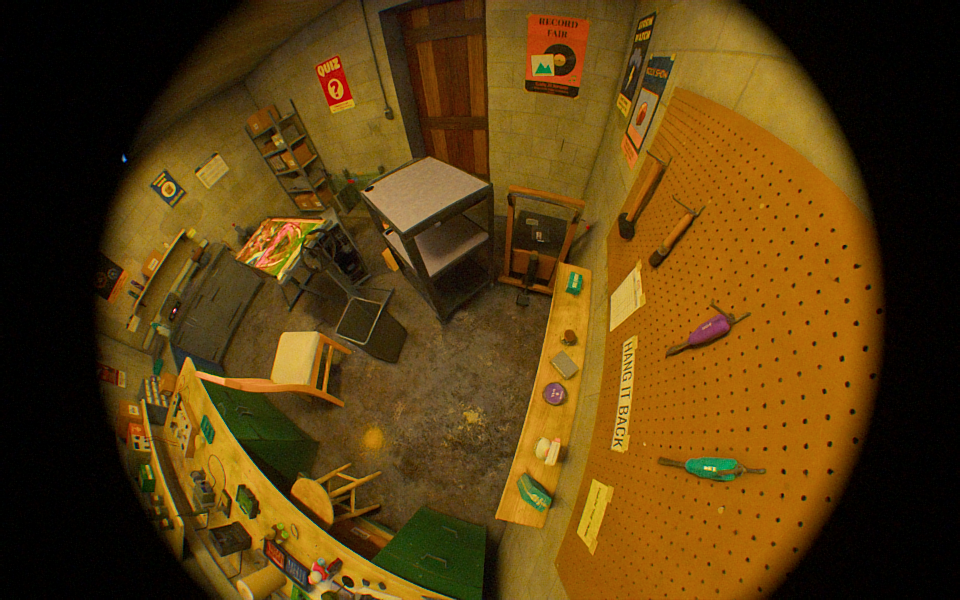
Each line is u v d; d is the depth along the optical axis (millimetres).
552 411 830
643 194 502
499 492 1231
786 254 110
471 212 2500
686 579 86
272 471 842
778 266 124
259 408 1114
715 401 196
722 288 227
